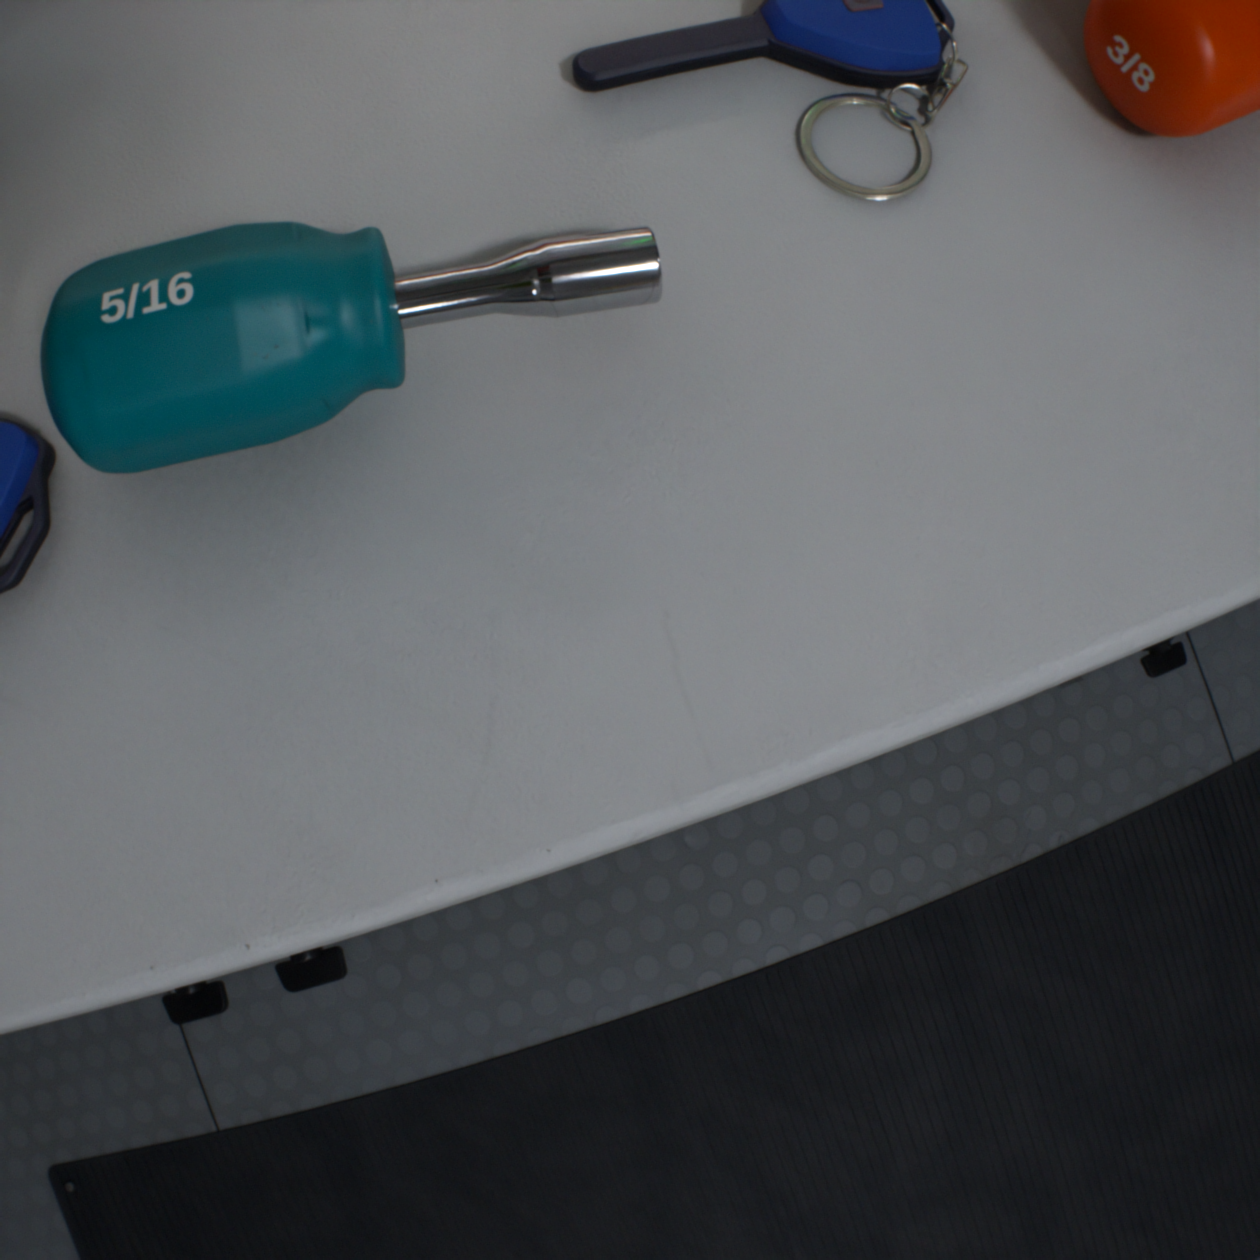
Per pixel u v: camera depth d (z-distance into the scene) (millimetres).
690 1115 958
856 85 197
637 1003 984
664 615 175
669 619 175
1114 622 175
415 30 200
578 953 994
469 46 199
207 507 180
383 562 178
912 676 173
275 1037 977
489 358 185
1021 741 1030
